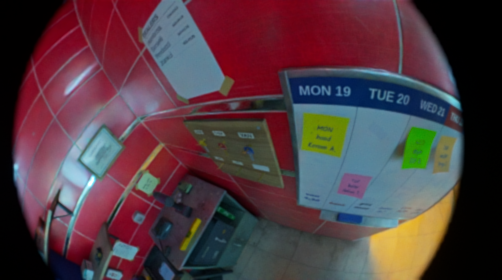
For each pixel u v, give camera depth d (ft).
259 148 1.049
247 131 0.955
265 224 4.355
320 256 2.797
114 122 1.844
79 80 1.046
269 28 0.415
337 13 0.234
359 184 0.759
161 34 0.604
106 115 1.685
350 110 0.478
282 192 1.669
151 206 2.592
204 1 0.384
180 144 2.090
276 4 0.317
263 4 0.335
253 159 1.117
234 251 3.309
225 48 0.576
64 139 0.973
